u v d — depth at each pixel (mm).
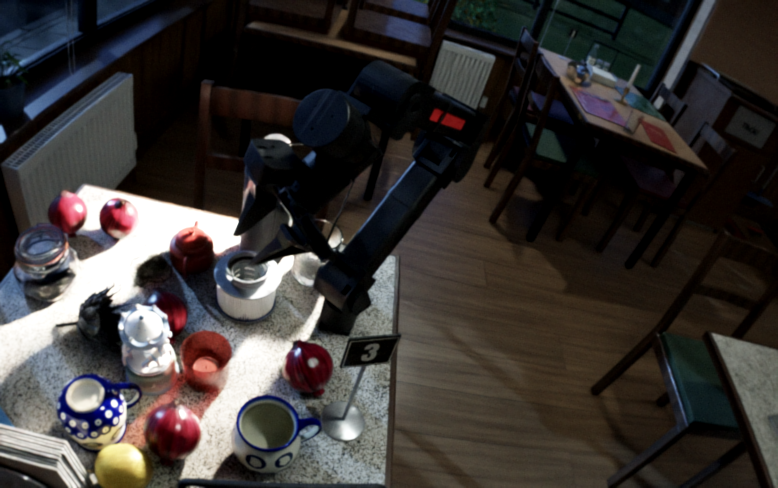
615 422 1703
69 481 425
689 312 2399
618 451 1599
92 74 1542
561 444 1577
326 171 517
